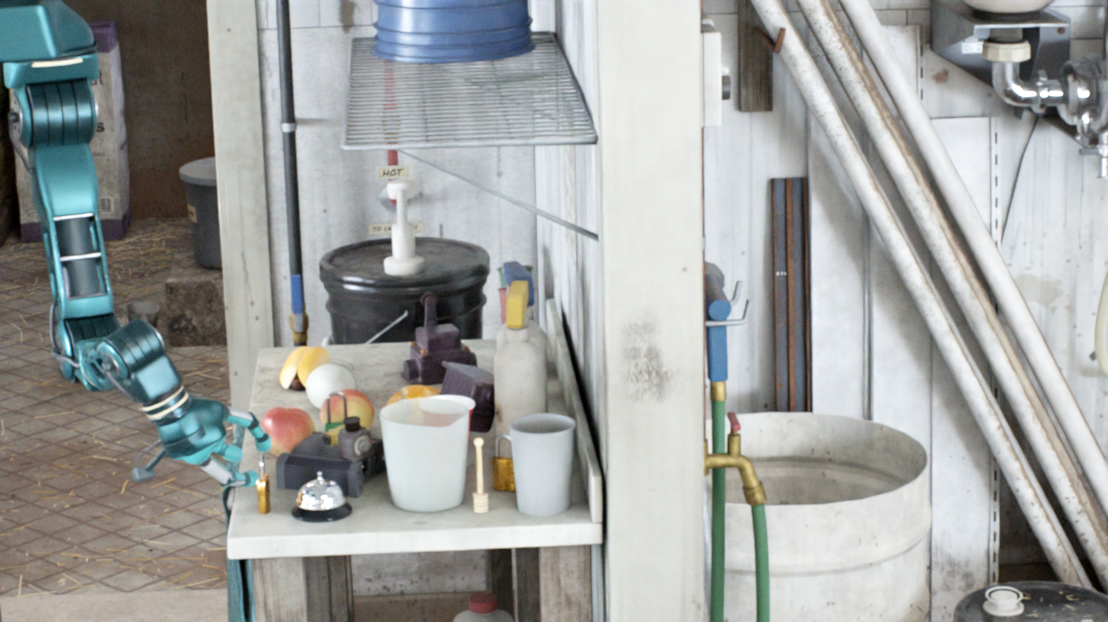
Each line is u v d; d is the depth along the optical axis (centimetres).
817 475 463.7
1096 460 481.4
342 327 427.6
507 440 345.9
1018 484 474.3
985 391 473.4
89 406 662.5
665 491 320.7
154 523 571.9
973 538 490.3
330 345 435.9
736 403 492.7
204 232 719.3
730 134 476.2
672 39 303.1
